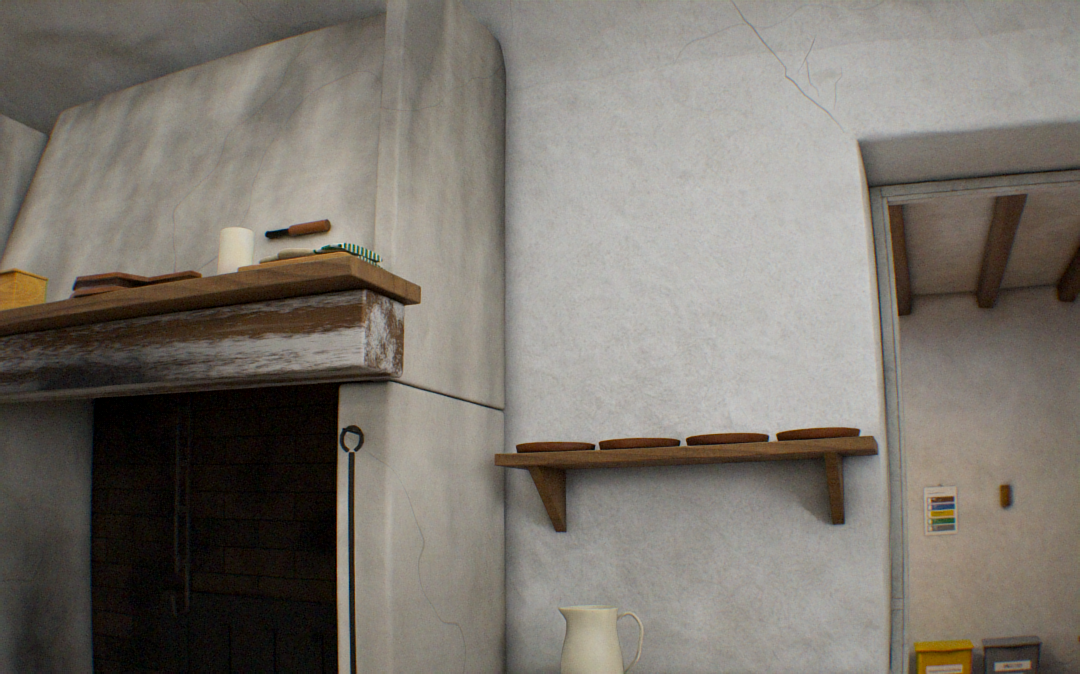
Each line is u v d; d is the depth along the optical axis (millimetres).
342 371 1695
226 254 1804
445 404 1983
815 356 2026
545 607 2151
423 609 1824
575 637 1855
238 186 2127
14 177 2471
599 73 2322
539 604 2157
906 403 5878
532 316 2280
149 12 2458
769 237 2106
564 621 2129
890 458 2235
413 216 1912
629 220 2232
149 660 2509
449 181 2072
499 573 2157
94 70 2682
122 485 2640
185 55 2583
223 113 2282
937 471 5734
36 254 2348
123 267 2165
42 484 2508
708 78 2218
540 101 2370
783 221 2100
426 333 1930
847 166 2065
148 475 2606
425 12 2010
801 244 2077
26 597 2393
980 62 1983
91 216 2315
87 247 2262
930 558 5657
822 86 2112
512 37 2372
